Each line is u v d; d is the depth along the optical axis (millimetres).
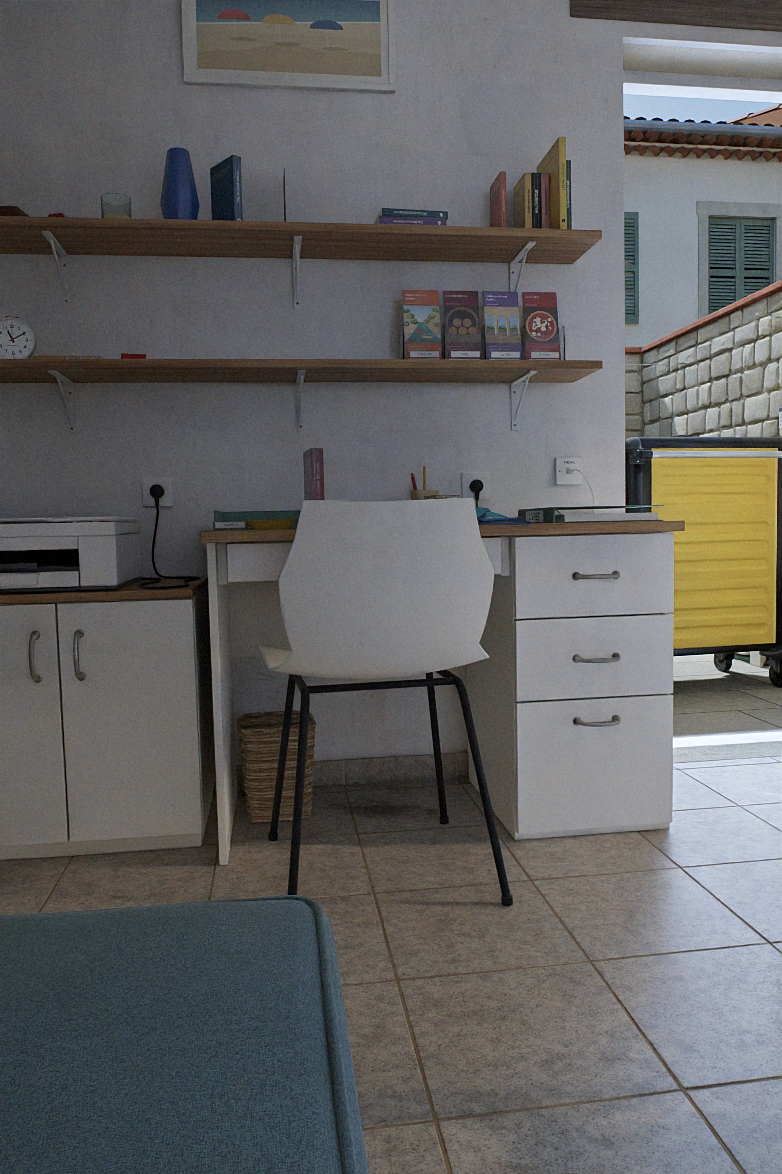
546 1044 1206
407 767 2456
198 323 2298
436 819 2139
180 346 2296
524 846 1948
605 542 1942
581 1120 1050
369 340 2364
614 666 1967
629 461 3387
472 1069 1155
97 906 1683
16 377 2160
